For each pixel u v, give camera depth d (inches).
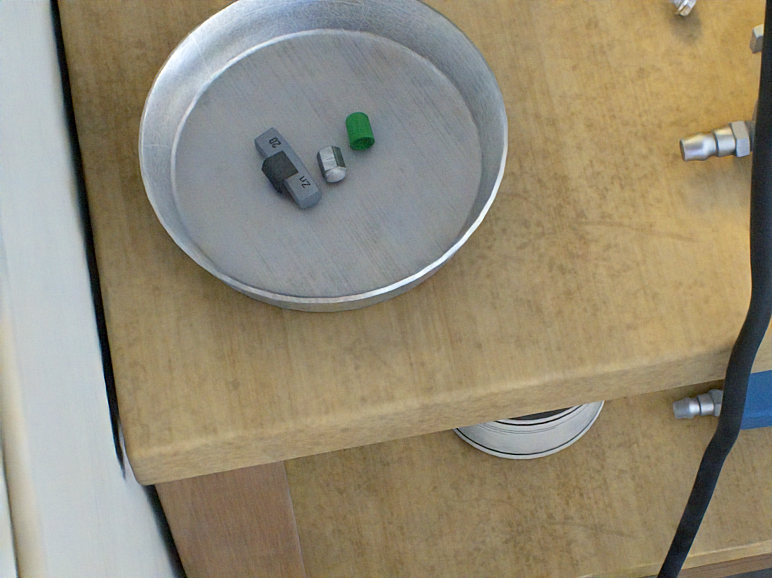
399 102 37.25
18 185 28.25
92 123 38.00
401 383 36.00
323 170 36.47
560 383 36.13
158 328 36.50
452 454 50.75
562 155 37.49
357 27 37.67
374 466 50.70
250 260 36.22
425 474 50.59
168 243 37.08
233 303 36.63
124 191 37.48
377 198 36.58
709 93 37.87
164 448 35.73
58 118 36.66
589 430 50.87
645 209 37.06
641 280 36.57
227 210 36.57
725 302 36.38
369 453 50.82
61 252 32.70
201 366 36.22
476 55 36.44
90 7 38.88
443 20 36.71
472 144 36.90
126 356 36.33
